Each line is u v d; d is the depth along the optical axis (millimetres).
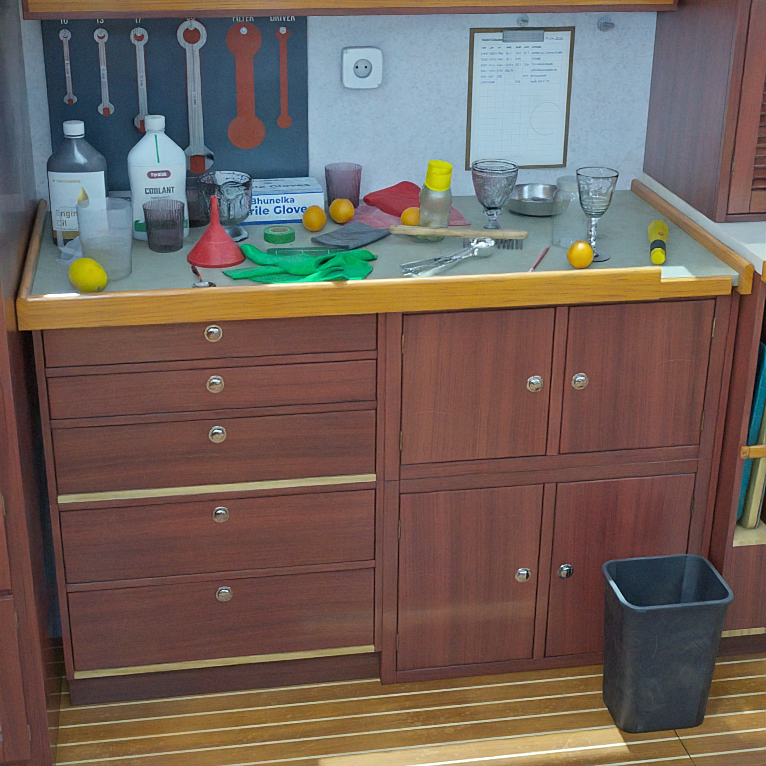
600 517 2660
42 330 2314
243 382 2415
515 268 2493
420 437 2520
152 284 2388
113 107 2732
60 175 2517
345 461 2513
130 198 2735
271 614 2617
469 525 2615
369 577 2622
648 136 2956
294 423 2464
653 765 2513
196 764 2501
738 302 2524
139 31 2673
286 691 2710
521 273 2390
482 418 2527
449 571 2649
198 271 2457
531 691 2719
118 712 2642
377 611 2657
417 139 2891
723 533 2673
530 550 2662
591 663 2798
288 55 2758
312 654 2670
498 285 2385
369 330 2417
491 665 2756
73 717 2626
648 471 2637
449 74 2848
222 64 2743
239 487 2497
